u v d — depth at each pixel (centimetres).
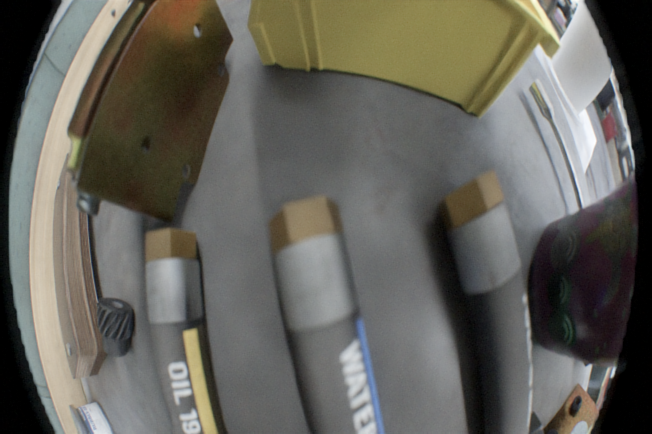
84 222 10.7
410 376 8.2
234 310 9.5
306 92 11.0
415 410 7.8
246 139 11.0
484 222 6.3
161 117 7.4
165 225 10.8
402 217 9.4
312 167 10.2
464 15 5.3
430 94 10.3
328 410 5.8
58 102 9.3
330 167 10.1
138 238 11.0
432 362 8.1
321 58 10.3
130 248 11.0
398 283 8.9
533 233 8.3
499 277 5.9
